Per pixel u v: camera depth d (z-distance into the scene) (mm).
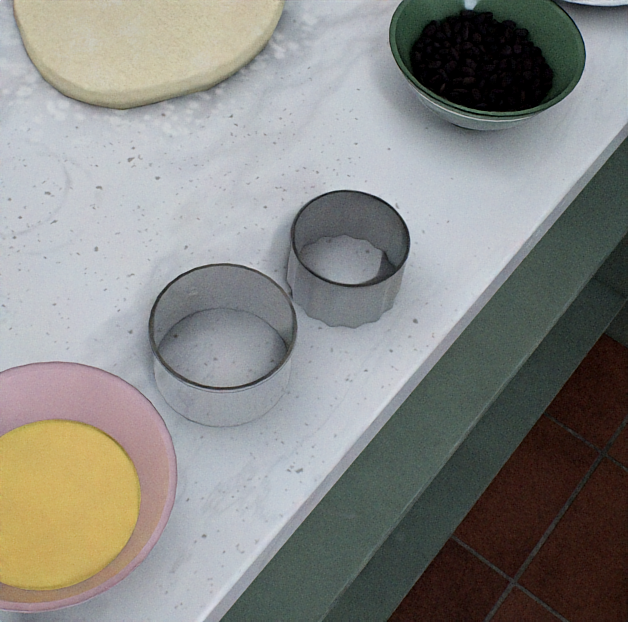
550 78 677
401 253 601
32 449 527
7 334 586
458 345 1069
